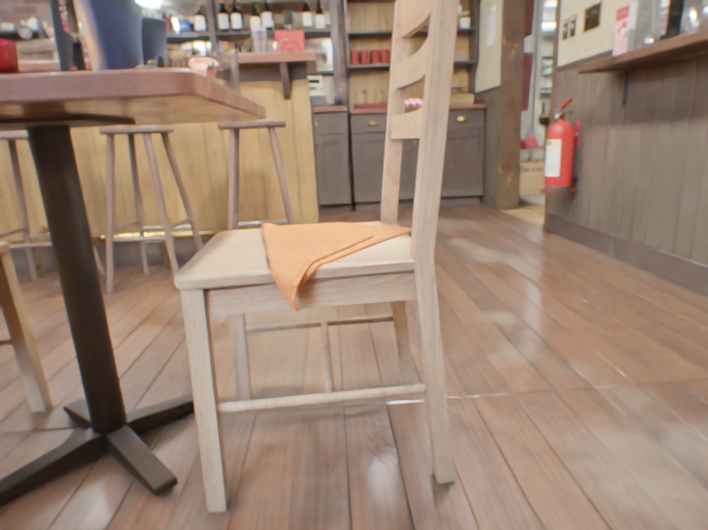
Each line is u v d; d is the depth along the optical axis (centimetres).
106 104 63.1
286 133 267.0
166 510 90.3
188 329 80.3
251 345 162.2
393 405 121.9
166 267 267.9
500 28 385.8
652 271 217.3
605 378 130.0
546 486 91.7
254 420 118.5
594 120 257.1
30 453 109.5
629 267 230.1
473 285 214.4
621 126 234.0
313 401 87.4
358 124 423.4
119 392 106.4
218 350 159.5
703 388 122.8
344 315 185.5
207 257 90.8
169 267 268.2
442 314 181.7
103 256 277.0
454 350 151.1
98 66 71.6
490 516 85.2
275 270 78.5
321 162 424.8
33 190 265.9
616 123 237.7
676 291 194.3
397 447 105.5
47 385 141.2
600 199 256.2
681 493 88.4
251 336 169.7
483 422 112.9
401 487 93.3
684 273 197.5
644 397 120.0
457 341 157.5
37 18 427.5
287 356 152.6
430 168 78.1
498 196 411.2
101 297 100.9
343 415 118.7
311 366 145.1
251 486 95.5
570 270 229.8
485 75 428.3
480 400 122.2
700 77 183.1
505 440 105.9
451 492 91.4
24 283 253.8
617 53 217.3
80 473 101.9
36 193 266.4
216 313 81.5
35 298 226.5
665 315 170.5
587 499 88.0
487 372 136.3
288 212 227.5
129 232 275.4
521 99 391.8
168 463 103.8
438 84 74.9
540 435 107.1
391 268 81.7
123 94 56.7
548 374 133.5
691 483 90.7
